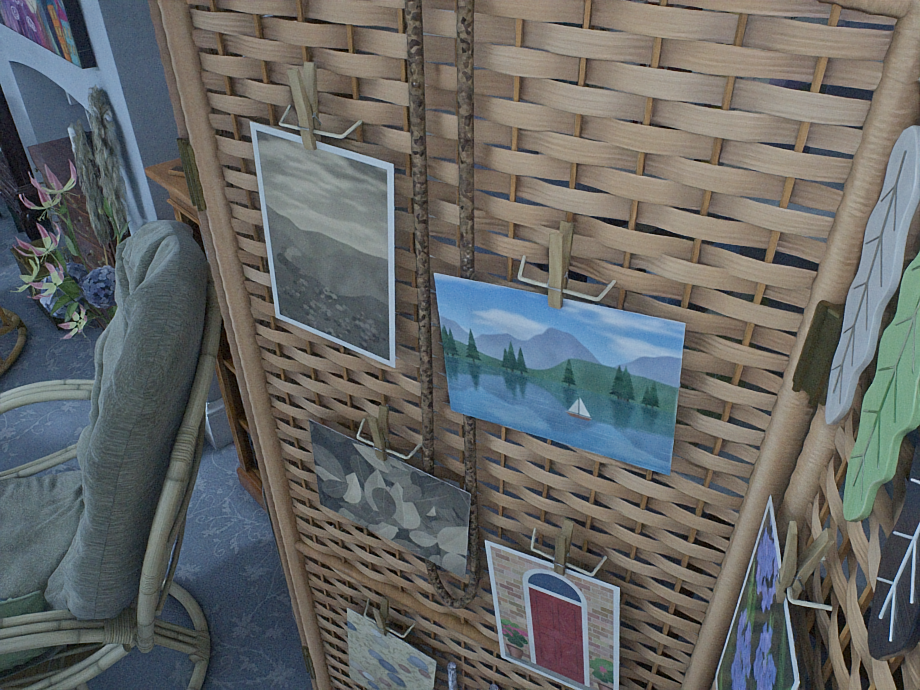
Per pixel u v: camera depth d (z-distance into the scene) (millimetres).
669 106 327
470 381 462
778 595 326
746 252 1036
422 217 415
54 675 1343
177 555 1459
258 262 536
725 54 300
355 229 442
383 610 690
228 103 459
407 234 447
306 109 405
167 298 1200
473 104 365
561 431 445
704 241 910
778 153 310
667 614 503
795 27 284
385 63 390
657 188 346
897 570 212
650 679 552
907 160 243
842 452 335
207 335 1277
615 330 384
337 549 695
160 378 1116
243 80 448
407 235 448
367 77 397
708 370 387
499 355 437
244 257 537
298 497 689
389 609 712
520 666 639
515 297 406
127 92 1865
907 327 226
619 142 344
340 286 477
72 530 1618
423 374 484
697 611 490
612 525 488
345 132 409
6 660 1385
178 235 1413
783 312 347
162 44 464
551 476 489
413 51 361
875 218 274
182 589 2060
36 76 2754
